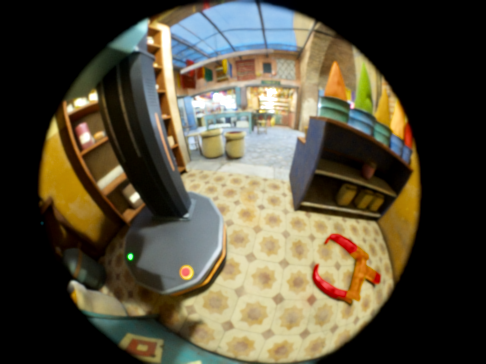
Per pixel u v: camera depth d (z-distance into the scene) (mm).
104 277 275
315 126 421
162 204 393
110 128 166
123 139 204
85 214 332
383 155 253
